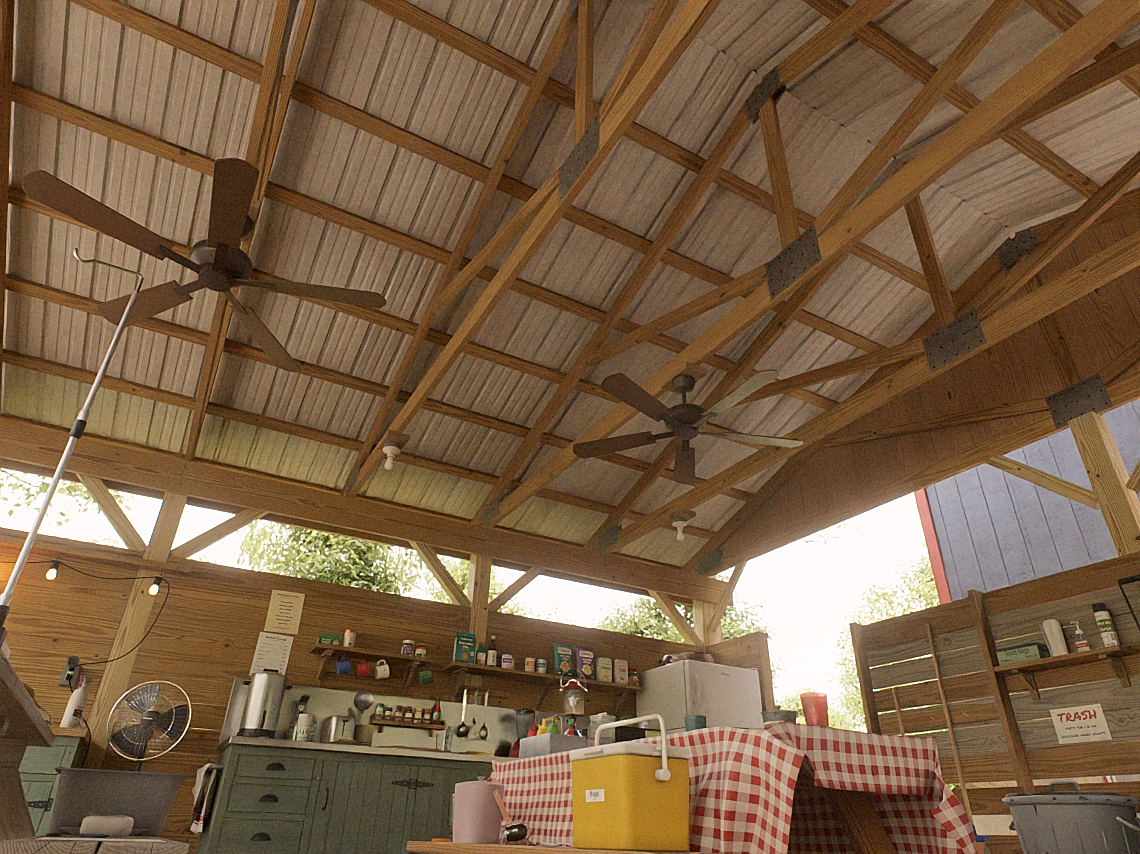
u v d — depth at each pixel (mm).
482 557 5805
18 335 4506
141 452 4834
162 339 4663
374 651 4834
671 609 6557
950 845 2188
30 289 4264
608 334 4900
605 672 5681
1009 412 4611
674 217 4442
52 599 4274
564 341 5120
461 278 4063
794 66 3716
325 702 4751
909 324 5458
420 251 4435
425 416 5428
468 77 3815
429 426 5530
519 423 5610
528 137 4078
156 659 4403
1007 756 4001
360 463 5355
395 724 4838
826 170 4469
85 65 3542
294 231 4276
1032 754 3893
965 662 4351
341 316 4725
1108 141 4021
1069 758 3734
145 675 4340
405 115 3905
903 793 2163
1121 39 3389
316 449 5511
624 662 5806
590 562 6260
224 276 2743
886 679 4791
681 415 3670
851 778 2086
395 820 4144
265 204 4140
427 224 4364
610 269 4758
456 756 4437
